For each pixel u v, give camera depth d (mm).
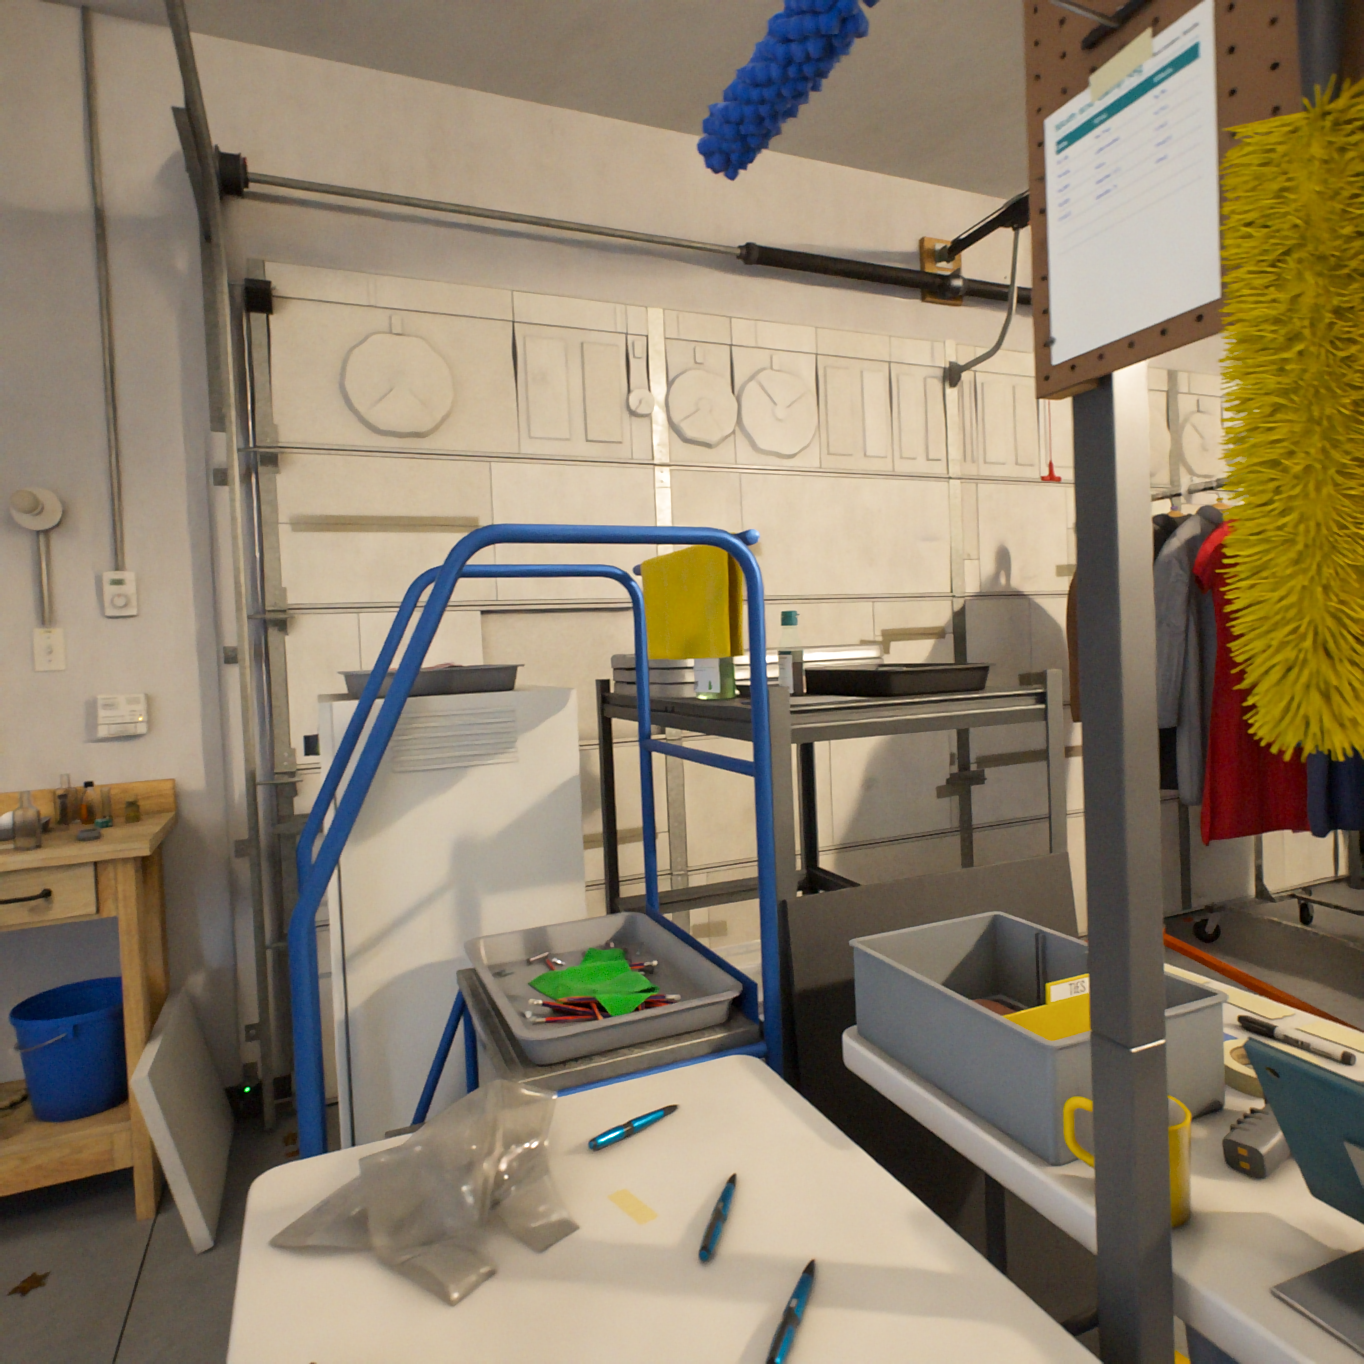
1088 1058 909
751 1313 717
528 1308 732
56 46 2304
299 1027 986
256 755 2504
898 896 1448
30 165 2284
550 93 2755
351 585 2550
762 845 1216
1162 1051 681
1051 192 664
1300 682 435
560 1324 713
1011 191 3484
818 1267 766
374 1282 771
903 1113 1405
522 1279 767
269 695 2515
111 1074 2103
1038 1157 914
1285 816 2659
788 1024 1386
